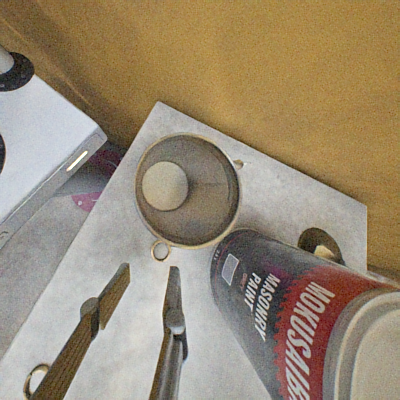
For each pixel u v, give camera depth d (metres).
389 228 0.335
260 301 0.134
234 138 0.306
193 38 0.167
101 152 1.065
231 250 0.201
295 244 0.249
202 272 0.222
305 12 0.112
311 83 0.152
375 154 0.189
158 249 0.224
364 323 0.091
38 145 0.227
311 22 0.115
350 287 0.106
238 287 0.160
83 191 0.606
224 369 0.193
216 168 0.154
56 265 0.883
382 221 0.323
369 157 0.197
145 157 0.129
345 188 0.281
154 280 0.213
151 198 0.244
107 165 0.951
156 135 0.279
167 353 0.091
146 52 0.216
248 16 0.129
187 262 0.224
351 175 0.243
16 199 0.203
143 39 0.199
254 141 0.283
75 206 0.986
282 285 0.128
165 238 0.105
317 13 0.110
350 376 0.081
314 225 0.262
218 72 0.190
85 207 0.950
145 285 0.210
